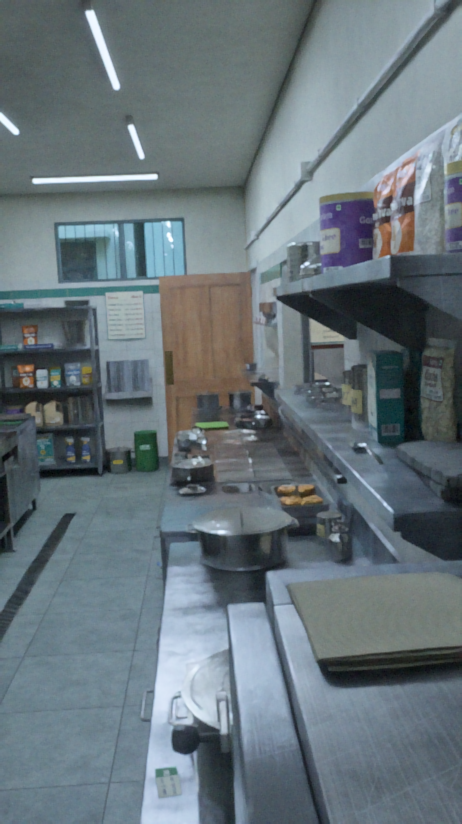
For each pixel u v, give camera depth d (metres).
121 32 3.591
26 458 6.402
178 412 8.096
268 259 5.928
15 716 3.366
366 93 2.326
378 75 2.173
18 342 8.435
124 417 8.594
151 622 4.318
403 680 0.638
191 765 1.474
